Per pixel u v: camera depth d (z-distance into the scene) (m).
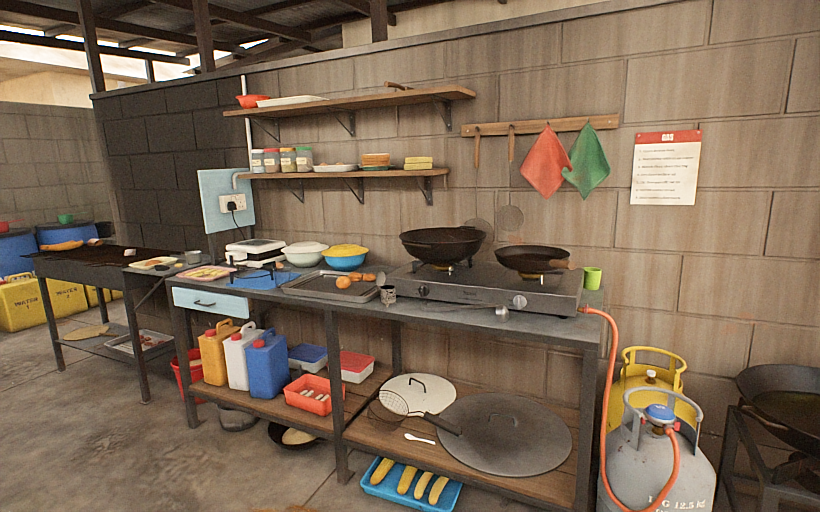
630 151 1.562
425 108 1.880
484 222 1.811
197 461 1.929
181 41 4.574
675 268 1.575
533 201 1.754
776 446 1.553
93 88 2.935
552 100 1.645
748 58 1.362
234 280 1.923
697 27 1.404
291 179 2.302
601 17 1.517
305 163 2.075
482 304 1.353
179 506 1.677
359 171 1.905
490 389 2.025
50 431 2.193
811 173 1.352
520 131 1.697
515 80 1.689
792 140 1.355
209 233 2.200
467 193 1.876
